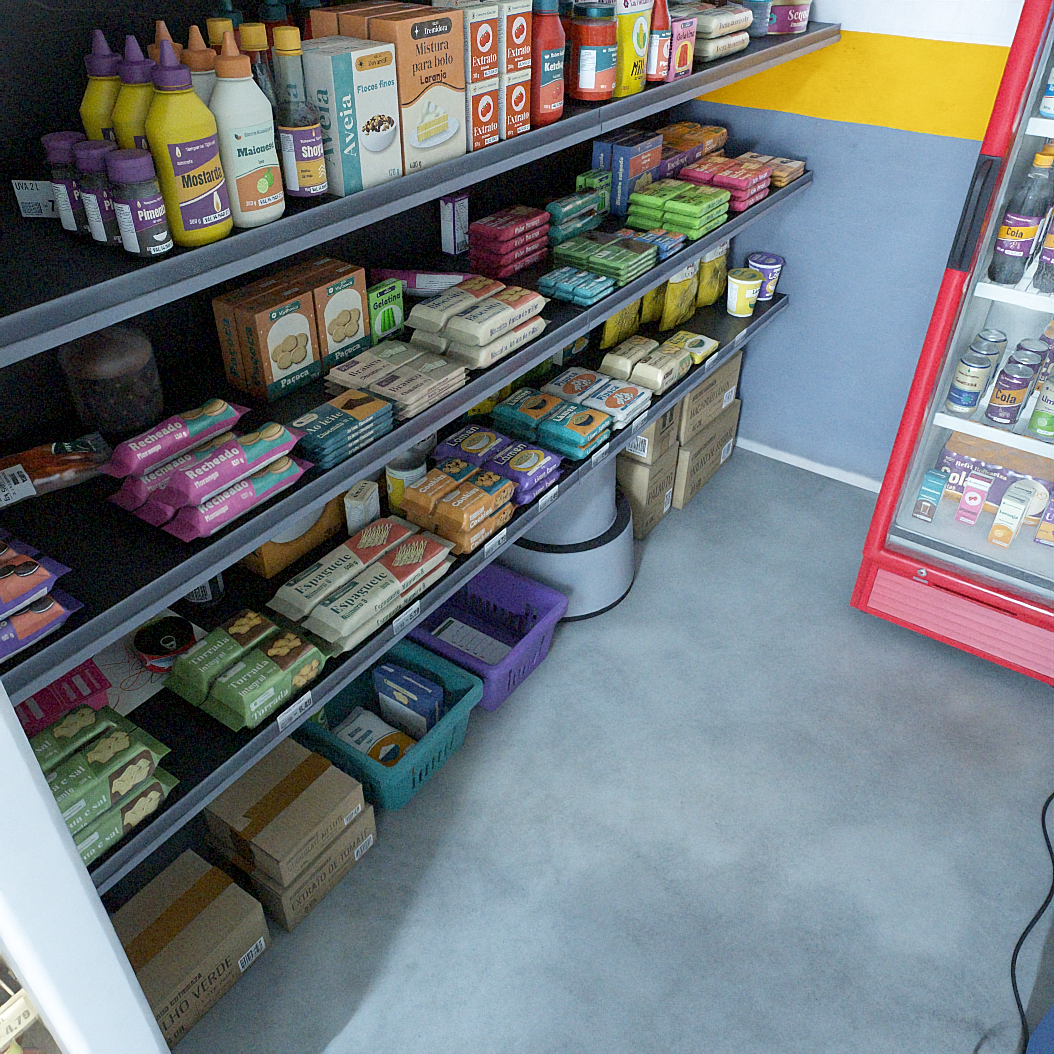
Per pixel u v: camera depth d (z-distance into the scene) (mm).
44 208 1010
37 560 975
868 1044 1488
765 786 1894
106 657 1423
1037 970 1590
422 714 1901
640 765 1932
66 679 1303
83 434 1301
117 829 1145
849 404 2673
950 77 2137
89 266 902
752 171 2146
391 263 1828
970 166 2202
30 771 678
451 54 1151
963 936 1638
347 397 1307
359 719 1957
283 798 1624
